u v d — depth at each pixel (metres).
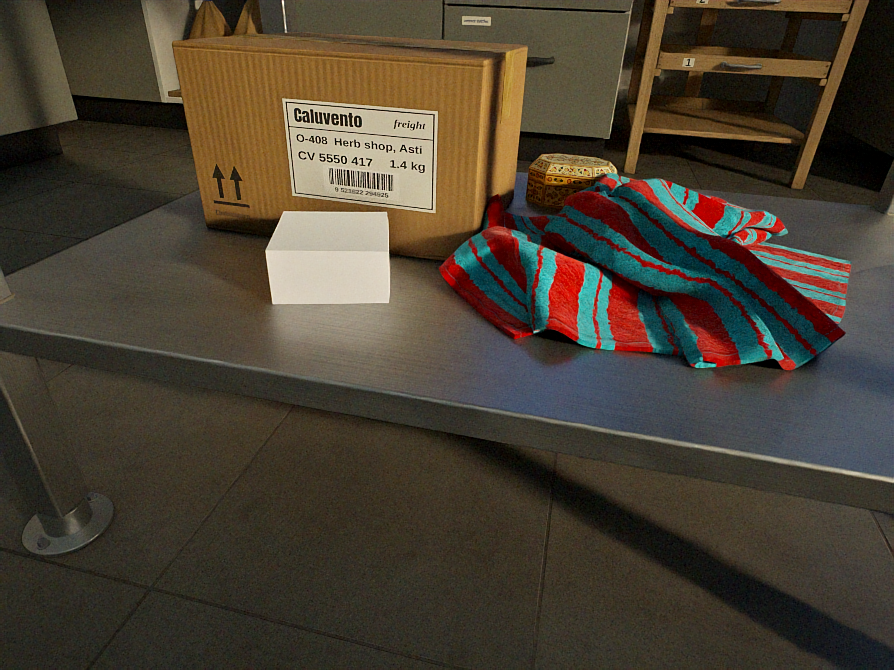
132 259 0.508
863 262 0.563
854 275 0.534
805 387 0.371
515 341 0.408
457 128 0.464
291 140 0.508
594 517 0.581
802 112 2.205
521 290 0.454
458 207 0.497
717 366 0.383
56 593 0.488
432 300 0.459
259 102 0.499
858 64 1.974
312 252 0.425
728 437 0.324
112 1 1.894
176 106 2.078
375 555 0.532
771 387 0.369
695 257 0.434
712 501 0.606
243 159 0.530
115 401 0.716
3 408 0.454
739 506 0.601
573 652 0.459
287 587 0.500
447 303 0.456
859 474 0.304
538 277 0.419
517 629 0.474
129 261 0.504
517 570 0.524
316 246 0.432
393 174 0.498
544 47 1.647
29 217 1.268
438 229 0.512
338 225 0.472
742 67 1.560
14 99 1.501
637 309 0.447
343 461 0.638
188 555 0.525
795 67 1.559
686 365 0.389
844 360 0.402
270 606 0.484
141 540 0.538
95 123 2.159
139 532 0.545
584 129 1.729
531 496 0.603
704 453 0.319
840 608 0.502
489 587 0.507
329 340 0.400
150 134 2.030
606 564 0.533
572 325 0.404
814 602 0.506
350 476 0.619
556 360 0.388
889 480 0.301
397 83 0.460
